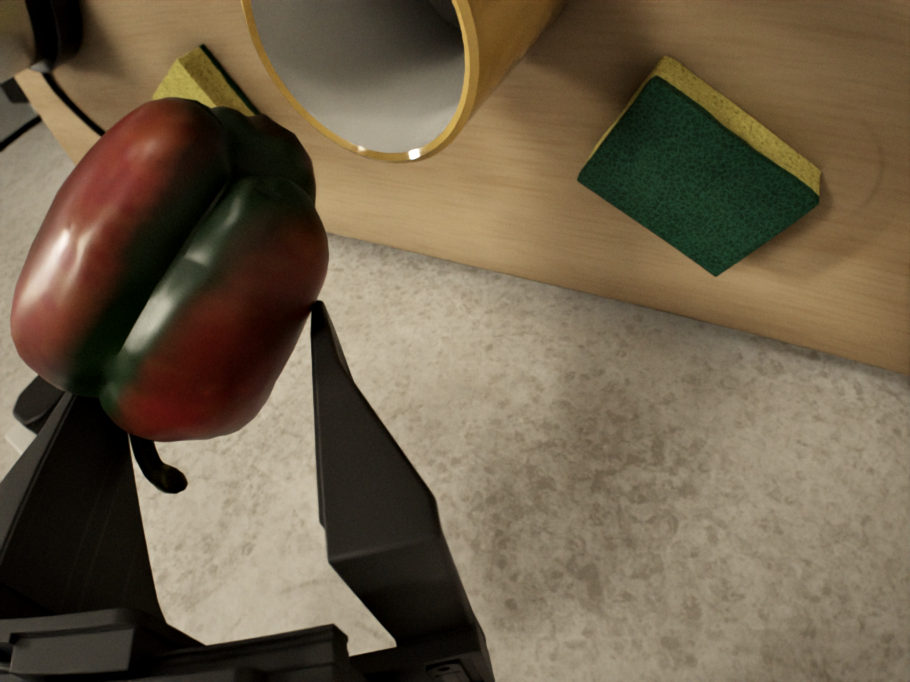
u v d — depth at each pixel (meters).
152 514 0.274
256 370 0.125
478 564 0.230
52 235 0.101
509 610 0.215
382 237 0.360
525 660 0.201
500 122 0.243
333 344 0.127
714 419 0.256
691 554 0.217
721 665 0.186
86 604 0.113
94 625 0.080
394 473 0.096
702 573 0.211
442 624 0.117
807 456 0.234
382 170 0.308
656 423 0.260
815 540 0.209
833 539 0.207
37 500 0.107
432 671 0.122
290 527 0.257
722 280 0.250
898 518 0.205
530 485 0.251
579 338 0.304
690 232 0.212
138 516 0.143
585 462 0.253
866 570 0.196
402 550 0.087
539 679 0.196
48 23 0.310
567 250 0.285
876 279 0.206
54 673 0.075
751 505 0.225
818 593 0.195
